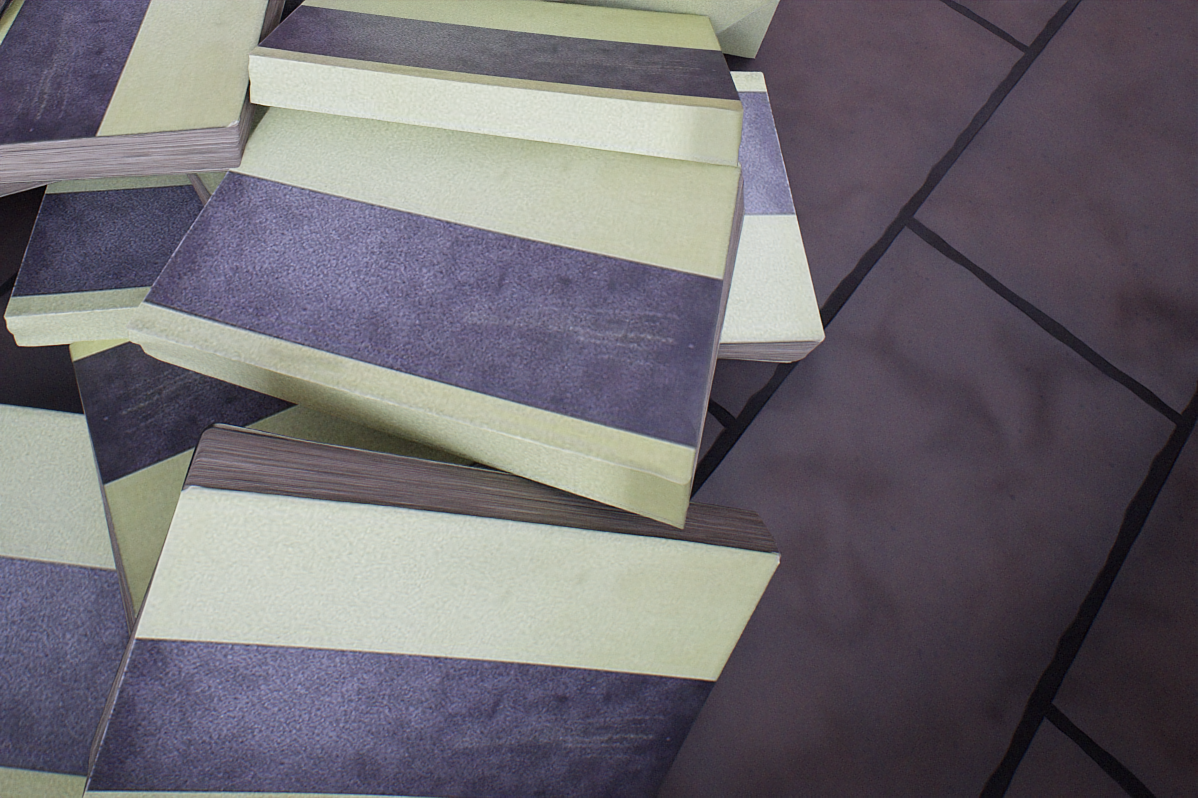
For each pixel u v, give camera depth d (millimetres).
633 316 284
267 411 336
